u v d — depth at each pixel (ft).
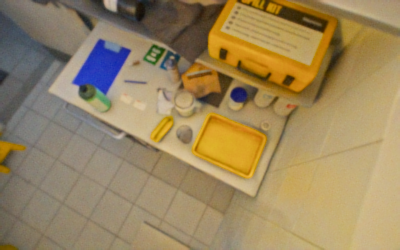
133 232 5.912
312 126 2.250
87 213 6.097
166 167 6.355
